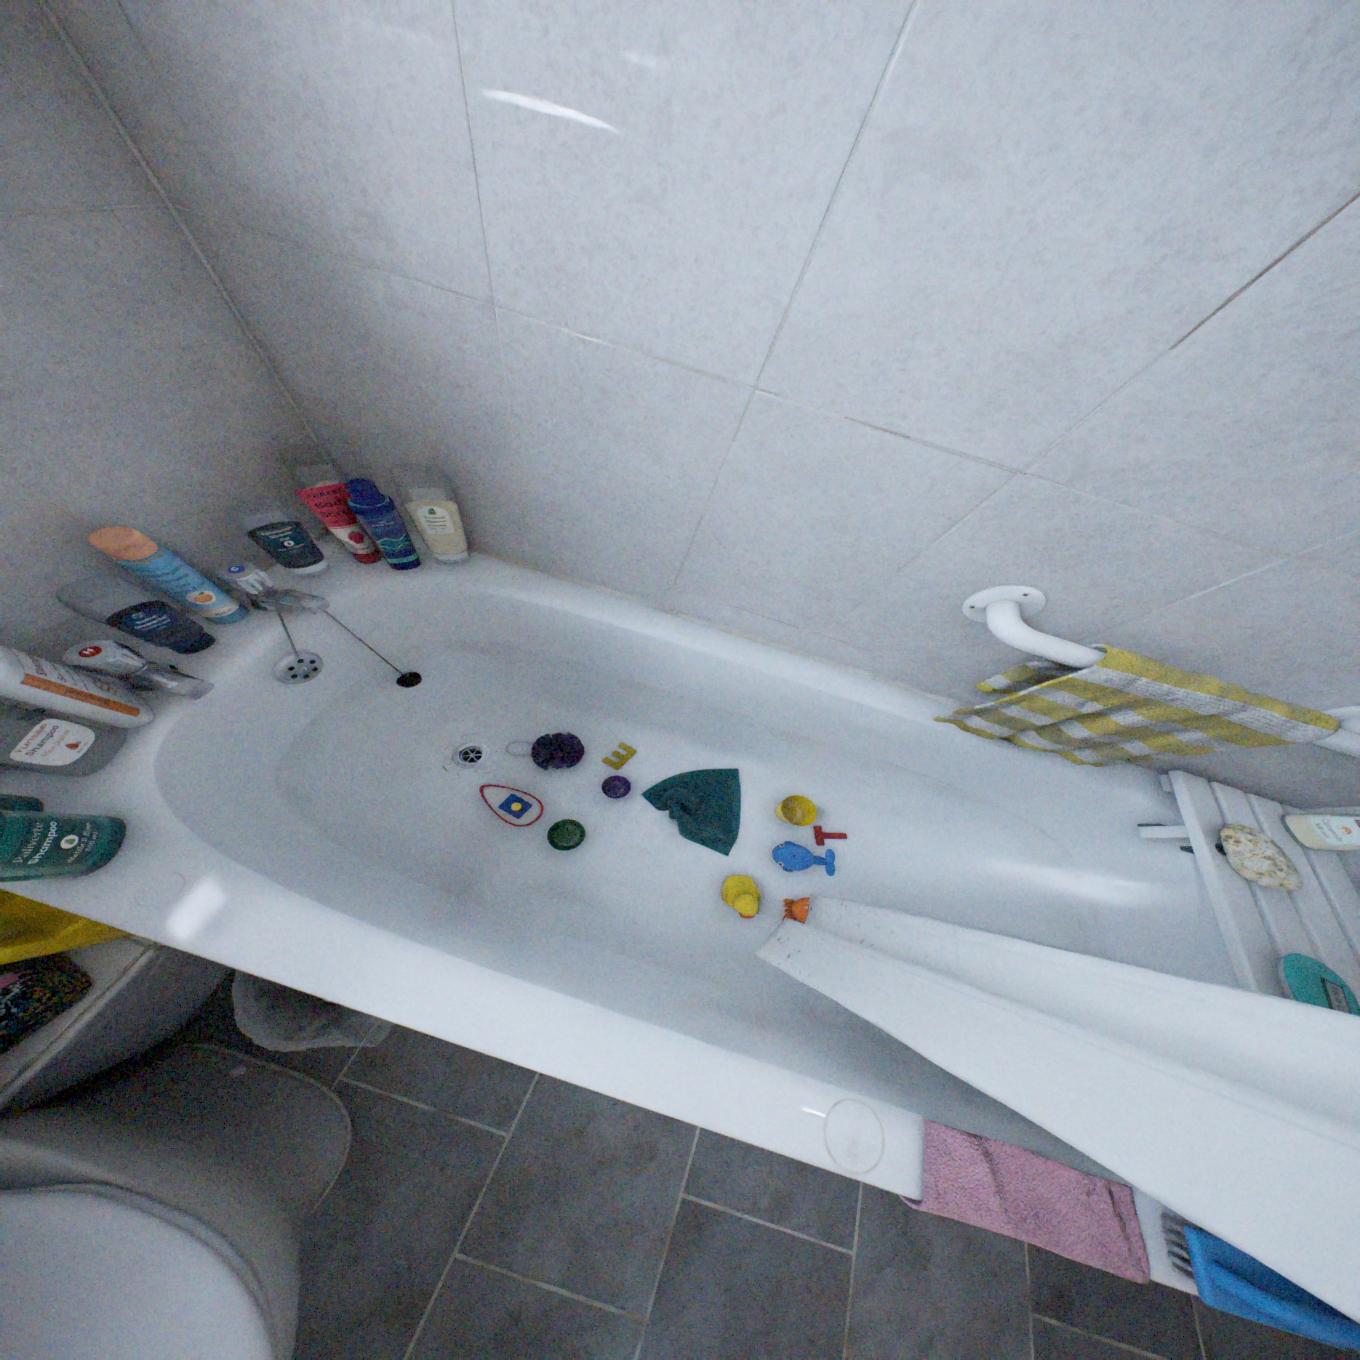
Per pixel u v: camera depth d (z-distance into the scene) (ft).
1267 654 1.507
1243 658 1.551
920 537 1.501
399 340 1.421
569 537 2.071
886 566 1.659
